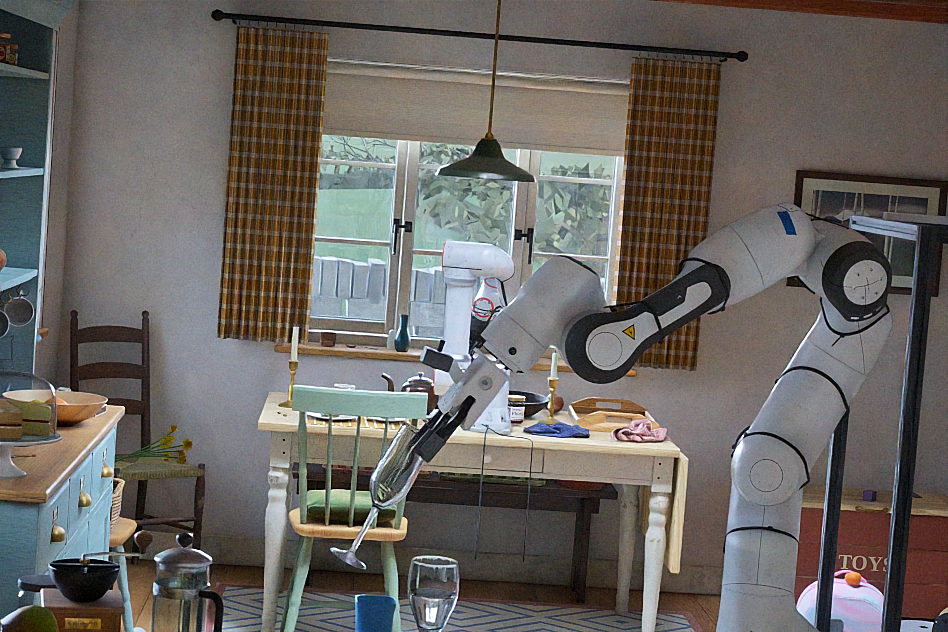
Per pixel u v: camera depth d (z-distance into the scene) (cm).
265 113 799.5
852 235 300.8
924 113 826.4
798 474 301.7
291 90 802.4
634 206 812.7
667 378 829.5
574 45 805.6
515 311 296.3
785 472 300.5
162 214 812.8
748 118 822.5
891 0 714.3
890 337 833.1
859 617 647.7
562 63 816.6
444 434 294.3
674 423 831.3
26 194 606.2
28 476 485.3
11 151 563.6
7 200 606.1
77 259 812.4
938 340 834.3
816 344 306.7
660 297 290.7
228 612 739.6
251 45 797.5
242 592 773.9
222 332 807.1
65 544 522.3
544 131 830.8
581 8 815.2
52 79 756.7
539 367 823.8
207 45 808.4
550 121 830.6
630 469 709.5
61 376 816.1
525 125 830.1
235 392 820.3
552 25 815.1
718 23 818.8
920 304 378.2
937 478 839.1
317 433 697.2
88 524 566.4
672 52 807.7
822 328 306.9
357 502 685.9
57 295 800.4
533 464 707.4
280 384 821.0
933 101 826.2
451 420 291.9
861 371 306.1
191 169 812.0
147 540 306.7
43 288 763.4
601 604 802.4
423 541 829.4
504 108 829.1
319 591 785.6
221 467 822.5
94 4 804.6
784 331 830.5
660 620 779.5
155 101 809.1
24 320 603.5
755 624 309.3
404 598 784.2
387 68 822.1
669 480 709.7
